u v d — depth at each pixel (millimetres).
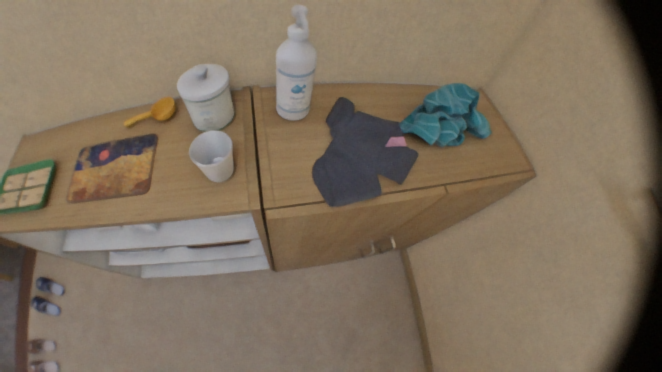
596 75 236
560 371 293
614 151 228
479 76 528
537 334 394
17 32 243
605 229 253
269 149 428
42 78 346
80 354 867
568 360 282
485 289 619
